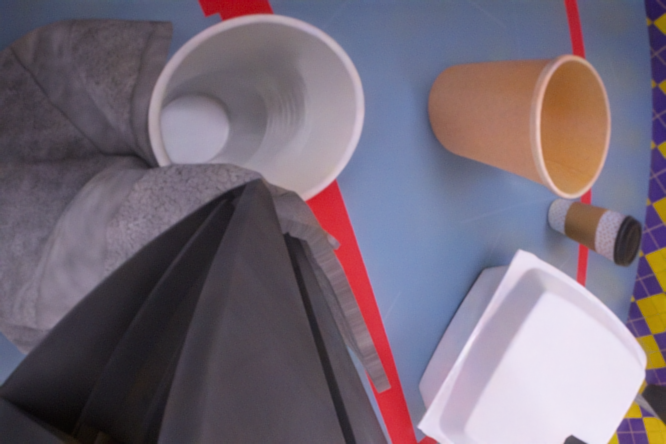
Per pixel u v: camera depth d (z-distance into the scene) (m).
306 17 0.142
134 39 0.084
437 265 0.350
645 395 0.233
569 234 0.387
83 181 0.137
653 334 0.749
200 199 0.093
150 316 0.065
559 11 0.196
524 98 0.167
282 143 0.151
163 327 0.068
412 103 0.225
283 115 0.144
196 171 0.088
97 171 0.139
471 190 0.313
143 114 0.100
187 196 0.093
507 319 0.344
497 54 0.218
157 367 0.064
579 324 0.329
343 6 0.144
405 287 0.345
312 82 0.118
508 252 0.398
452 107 0.215
